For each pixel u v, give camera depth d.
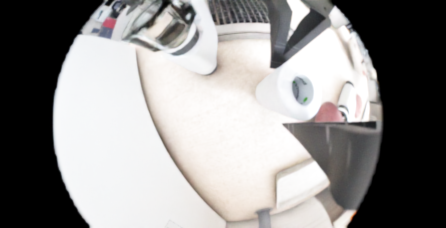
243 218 0.199
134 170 0.078
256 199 0.165
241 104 0.128
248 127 0.133
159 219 0.065
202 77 0.129
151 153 0.115
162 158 0.130
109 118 0.065
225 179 0.163
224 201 0.183
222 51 0.114
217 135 0.145
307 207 0.126
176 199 0.112
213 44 0.075
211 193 0.182
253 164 0.145
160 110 0.155
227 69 0.120
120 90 0.086
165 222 0.068
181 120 0.151
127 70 0.099
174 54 0.054
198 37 0.050
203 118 0.143
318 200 0.113
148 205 0.067
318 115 0.086
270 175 0.144
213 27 0.060
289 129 0.053
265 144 0.134
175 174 0.139
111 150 0.058
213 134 0.145
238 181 0.159
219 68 0.121
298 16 0.056
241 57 0.112
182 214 0.101
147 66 0.141
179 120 0.151
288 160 0.131
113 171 0.050
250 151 0.141
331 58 0.062
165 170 0.125
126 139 0.083
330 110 0.064
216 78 0.126
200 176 0.173
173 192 0.115
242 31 0.085
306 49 0.081
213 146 0.150
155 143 0.129
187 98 0.140
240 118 0.132
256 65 0.111
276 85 0.050
